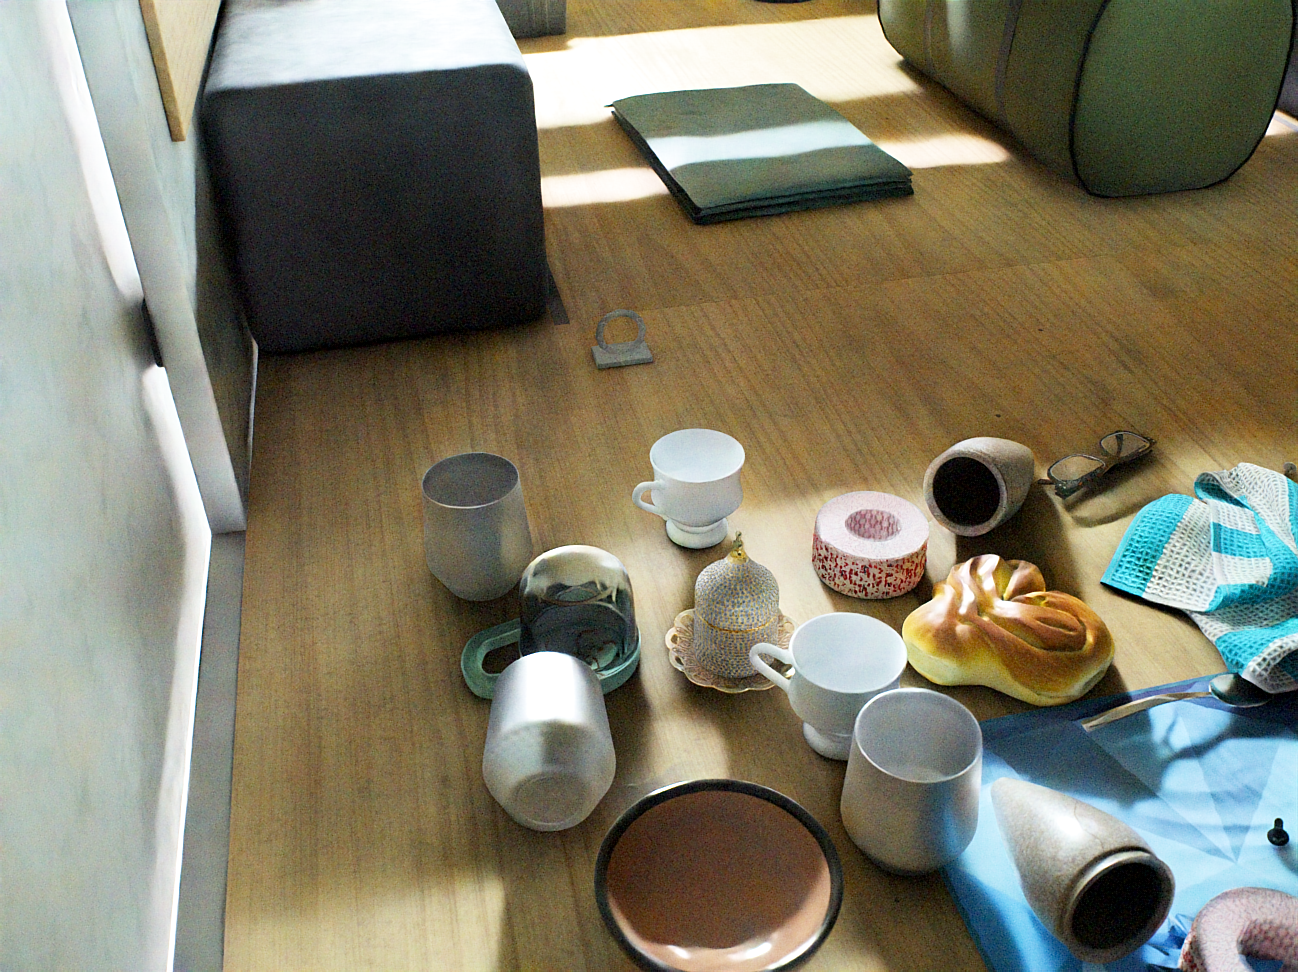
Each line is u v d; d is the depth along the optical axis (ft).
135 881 2.513
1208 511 3.508
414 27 4.395
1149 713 2.962
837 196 5.501
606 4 8.339
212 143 3.955
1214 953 2.278
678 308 4.709
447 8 4.597
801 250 5.106
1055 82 5.296
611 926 2.279
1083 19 5.075
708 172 5.553
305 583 3.430
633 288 4.853
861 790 2.481
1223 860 2.608
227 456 3.626
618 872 2.437
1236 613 3.235
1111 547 3.486
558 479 3.811
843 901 2.557
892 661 2.827
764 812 2.538
